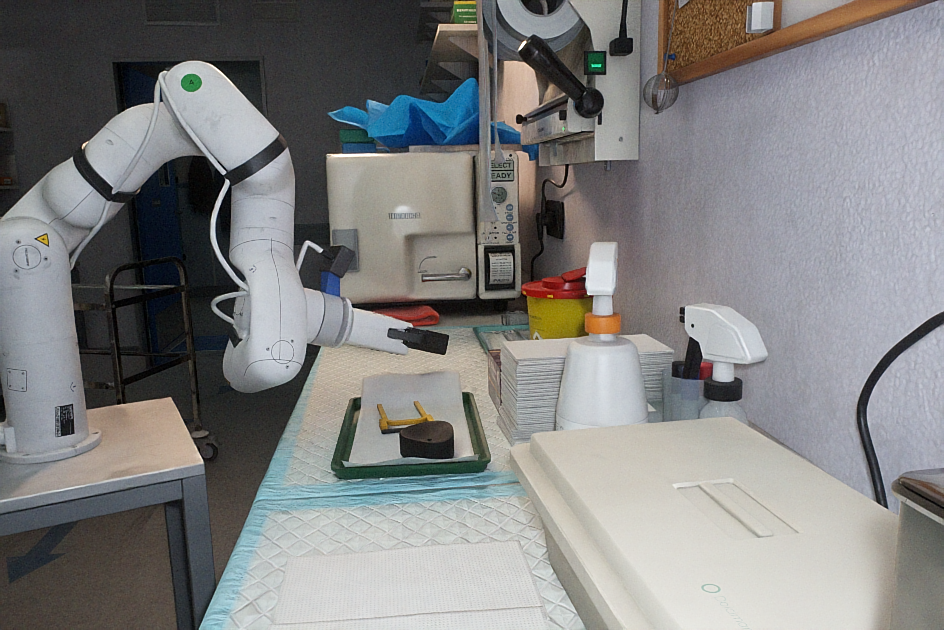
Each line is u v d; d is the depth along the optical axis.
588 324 0.754
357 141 1.950
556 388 0.918
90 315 5.285
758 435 0.616
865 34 0.588
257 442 3.611
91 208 0.973
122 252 5.229
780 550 0.428
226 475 3.210
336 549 0.681
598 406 0.733
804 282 0.692
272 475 0.855
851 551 0.425
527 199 2.099
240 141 0.935
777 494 0.503
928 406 0.536
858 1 0.567
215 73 0.956
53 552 2.567
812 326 0.682
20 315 0.942
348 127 5.229
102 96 5.033
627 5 1.093
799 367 0.707
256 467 3.292
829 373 0.658
